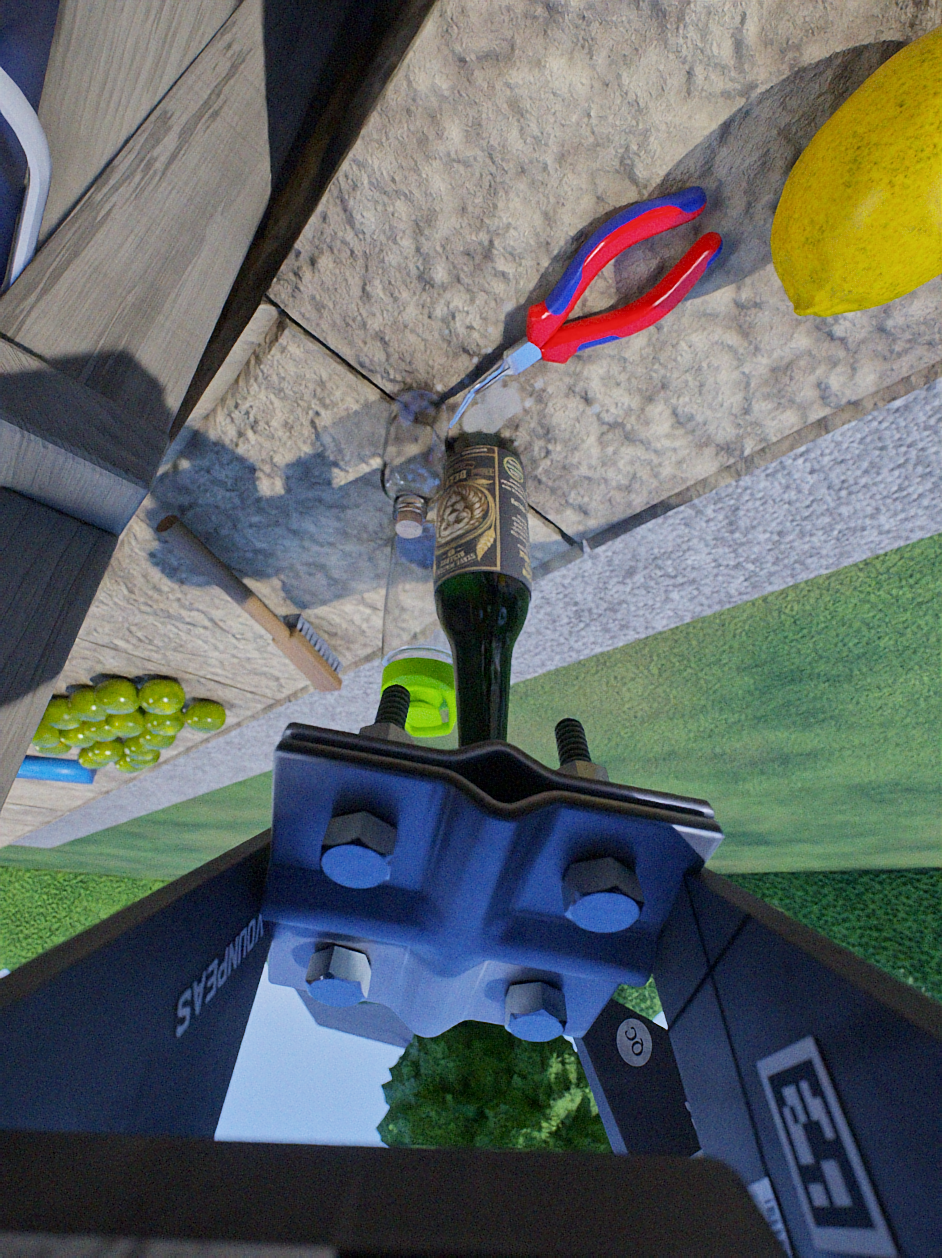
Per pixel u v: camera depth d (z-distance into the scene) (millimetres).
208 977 71
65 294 192
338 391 342
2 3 358
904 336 296
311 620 594
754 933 59
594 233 251
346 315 297
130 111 480
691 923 75
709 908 70
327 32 428
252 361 333
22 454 155
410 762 74
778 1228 54
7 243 561
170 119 263
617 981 86
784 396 331
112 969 51
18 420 148
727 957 65
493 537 309
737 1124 63
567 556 487
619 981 86
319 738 75
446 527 326
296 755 72
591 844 76
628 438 363
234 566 510
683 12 196
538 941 85
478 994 99
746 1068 61
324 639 632
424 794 74
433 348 312
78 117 485
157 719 806
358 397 345
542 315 278
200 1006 69
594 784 77
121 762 1036
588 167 237
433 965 89
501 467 339
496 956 85
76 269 199
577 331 286
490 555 302
